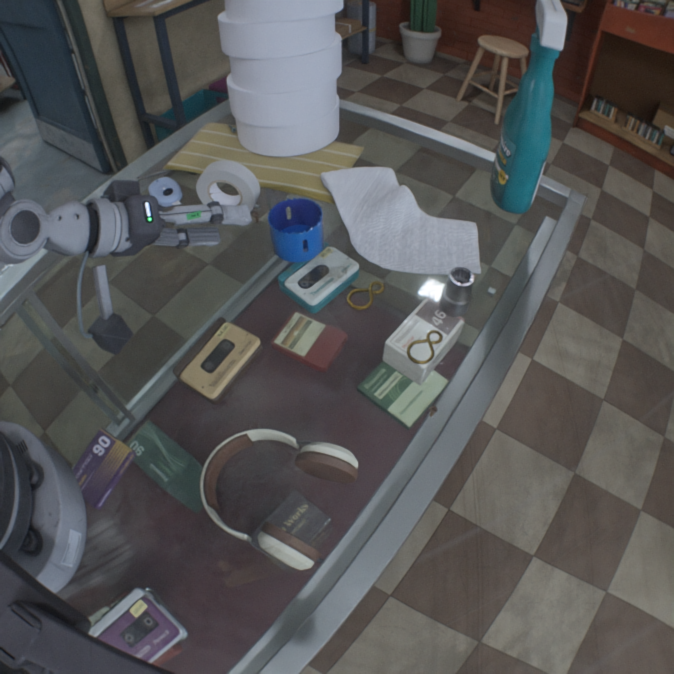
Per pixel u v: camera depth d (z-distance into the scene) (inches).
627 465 49.68
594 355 59.22
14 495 10.43
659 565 41.37
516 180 19.48
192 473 28.16
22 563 10.78
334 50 20.09
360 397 36.93
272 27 17.66
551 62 15.51
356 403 36.64
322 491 32.72
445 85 103.29
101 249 12.38
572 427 53.46
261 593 28.43
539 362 59.04
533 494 49.06
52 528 11.59
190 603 27.80
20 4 58.13
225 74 93.28
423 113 94.60
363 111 27.43
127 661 6.62
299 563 19.68
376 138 88.64
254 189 20.02
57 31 57.71
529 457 51.73
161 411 36.57
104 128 76.24
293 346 38.80
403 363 26.78
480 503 49.03
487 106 97.43
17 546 10.28
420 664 38.63
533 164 18.49
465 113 95.03
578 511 47.18
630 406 54.35
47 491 12.29
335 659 39.51
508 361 17.11
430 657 39.04
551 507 47.90
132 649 17.44
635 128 84.97
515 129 17.93
